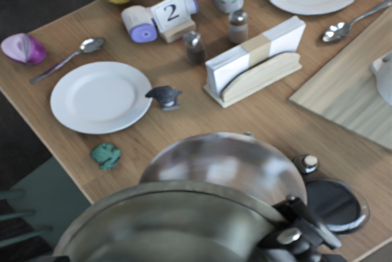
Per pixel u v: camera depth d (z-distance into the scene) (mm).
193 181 106
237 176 175
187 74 624
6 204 1322
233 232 94
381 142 531
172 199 102
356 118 549
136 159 569
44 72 652
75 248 105
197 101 600
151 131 586
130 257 91
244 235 95
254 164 208
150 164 247
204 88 599
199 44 562
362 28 624
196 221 95
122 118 585
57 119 614
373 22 615
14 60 623
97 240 99
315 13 626
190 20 639
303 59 612
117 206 105
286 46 526
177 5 589
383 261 602
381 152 534
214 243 88
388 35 602
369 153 535
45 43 682
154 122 593
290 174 227
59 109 602
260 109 582
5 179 1363
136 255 91
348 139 547
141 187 108
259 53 495
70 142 593
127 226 97
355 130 542
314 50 617
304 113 571
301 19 645
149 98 538
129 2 703
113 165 551
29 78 654
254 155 220
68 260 99
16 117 1468
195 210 98
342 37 612
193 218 96
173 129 584
